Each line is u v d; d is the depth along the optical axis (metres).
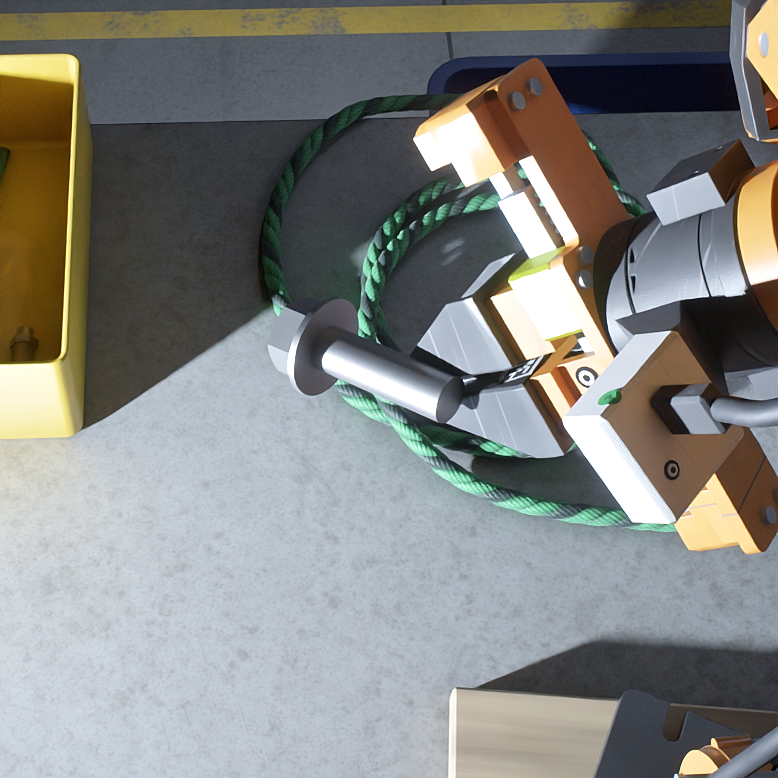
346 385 0.749
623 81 1.298
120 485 0.727
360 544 0.712
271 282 0.782
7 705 0.667
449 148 0.434
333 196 0.825
